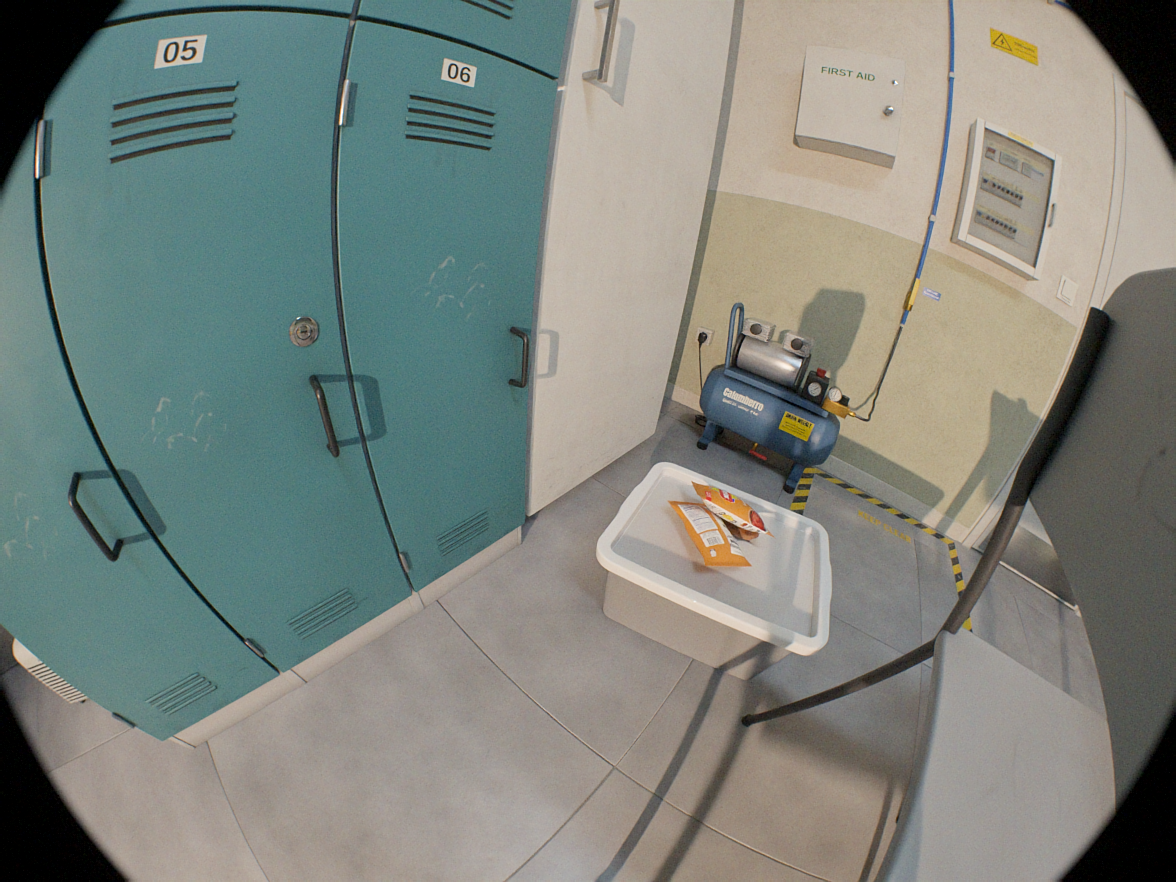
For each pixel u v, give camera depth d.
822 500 1.155
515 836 0.318
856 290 1.030
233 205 0.172
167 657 0.200
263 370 0.264
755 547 0.658
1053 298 0.509
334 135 0.218
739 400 1.189
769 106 0.913
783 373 1.091
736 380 1.211
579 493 1.047
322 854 0.199
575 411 0.790
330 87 0.176
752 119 0.979
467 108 0.292
